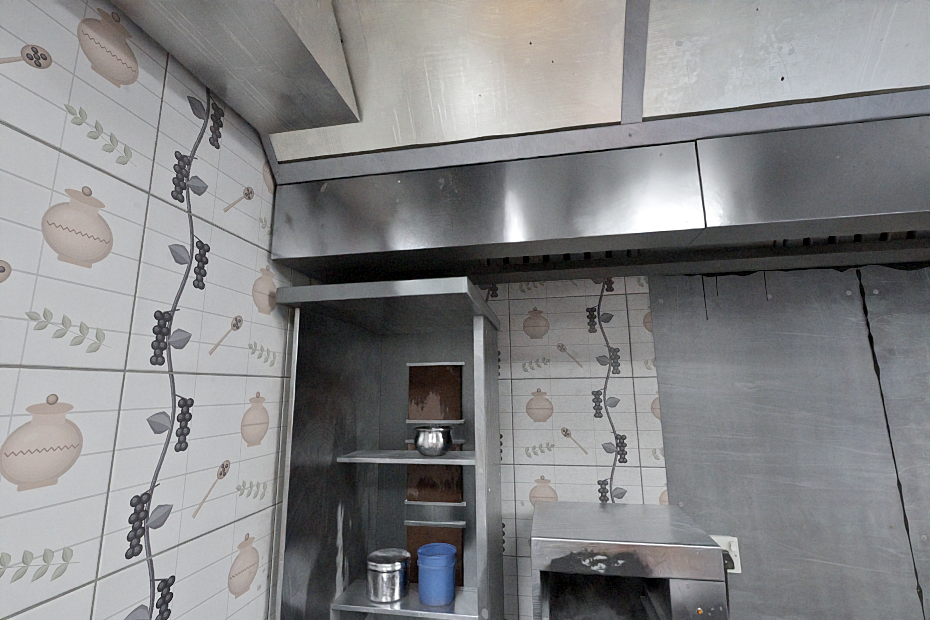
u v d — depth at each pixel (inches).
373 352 54.93
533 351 57.32
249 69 28.87
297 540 37.00
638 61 30.34
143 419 25.39
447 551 44.94
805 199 29.88
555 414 55.34
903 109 29.75
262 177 37.30
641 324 55.41
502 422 56.37
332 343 44.61
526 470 54.74
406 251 35.56
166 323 27.22
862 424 48.89
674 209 31.61
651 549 36.93
